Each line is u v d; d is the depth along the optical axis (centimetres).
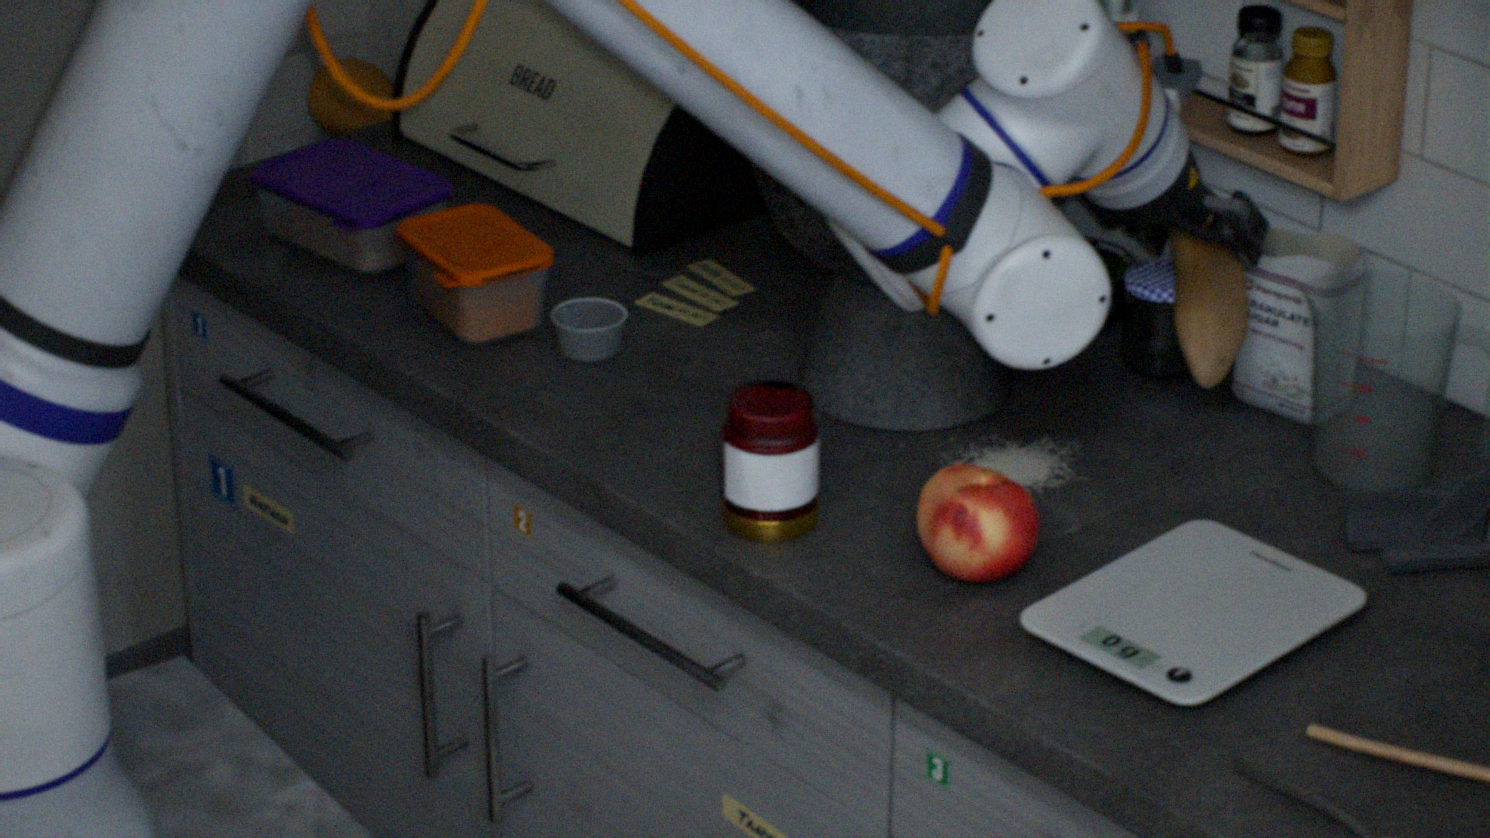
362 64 372.3
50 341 219.7
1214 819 220.8
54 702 212.0
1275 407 272.3
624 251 301.4
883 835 255.1
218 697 244.7
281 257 300.6
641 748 277.6
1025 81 231.3
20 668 209.3
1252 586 244.6
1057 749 229.3
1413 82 267.8
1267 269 268.1
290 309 291.9
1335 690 235.1
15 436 220.9
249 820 230.4
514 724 292.3
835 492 261.3
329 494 305.0
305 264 299.2
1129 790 224.7
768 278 296.3
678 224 301.8
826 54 213.5
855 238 222.0
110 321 220.9
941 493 246.4
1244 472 264.1
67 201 217.0
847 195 217.1
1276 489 261.6
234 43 214.0
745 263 299.1
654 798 278.5
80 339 220.2
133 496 389.5
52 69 360.4
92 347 220.9
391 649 305.0
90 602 213.5
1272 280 268.2
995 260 221.4
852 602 246.3
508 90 311.9
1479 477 255.2
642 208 298.1
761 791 266.0
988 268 221.5
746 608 252.7
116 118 215.0
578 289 294.3
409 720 306.6
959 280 222.2
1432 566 249.2
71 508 211.7
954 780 246.1
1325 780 224.8
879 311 268.7
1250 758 227.4
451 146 318.5
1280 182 282.9
